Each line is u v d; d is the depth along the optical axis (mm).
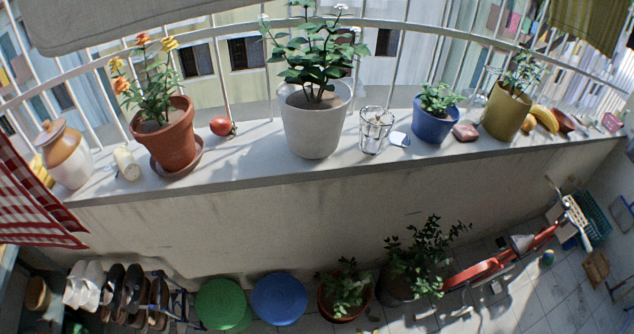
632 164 967
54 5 137
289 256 1088
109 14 178
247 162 644
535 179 1087
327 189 775
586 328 897
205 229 829
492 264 1012
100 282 769
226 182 603
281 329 1204
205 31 512
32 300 647
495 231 1566
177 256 954
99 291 745
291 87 632
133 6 182
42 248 779
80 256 871
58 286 770
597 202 1388
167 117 548
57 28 156
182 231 819
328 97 616
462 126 733
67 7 149
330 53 398
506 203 1211
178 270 1062
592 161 1210
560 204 936
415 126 711
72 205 549
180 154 578
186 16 210
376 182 793
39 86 436
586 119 872
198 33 511
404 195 884
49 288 729
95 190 565
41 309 635
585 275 1192
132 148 685
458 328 1149
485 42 625
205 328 1146
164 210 718
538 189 1216
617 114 1004
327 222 921
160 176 607
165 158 561
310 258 1142
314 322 1236
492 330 1100
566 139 794
